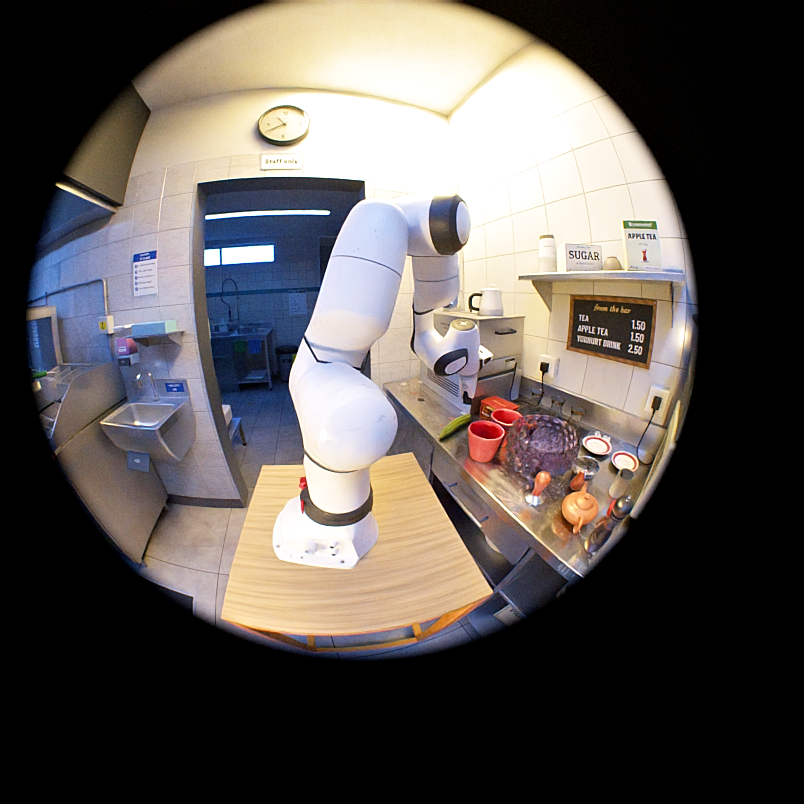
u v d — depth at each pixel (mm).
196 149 824
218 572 595
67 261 623
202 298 1044
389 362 1263
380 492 465
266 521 361
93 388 593
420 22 415
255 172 943
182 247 896
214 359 2861
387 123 1077
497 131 829
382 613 169
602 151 370
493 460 537
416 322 632
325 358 313
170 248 877
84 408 498
